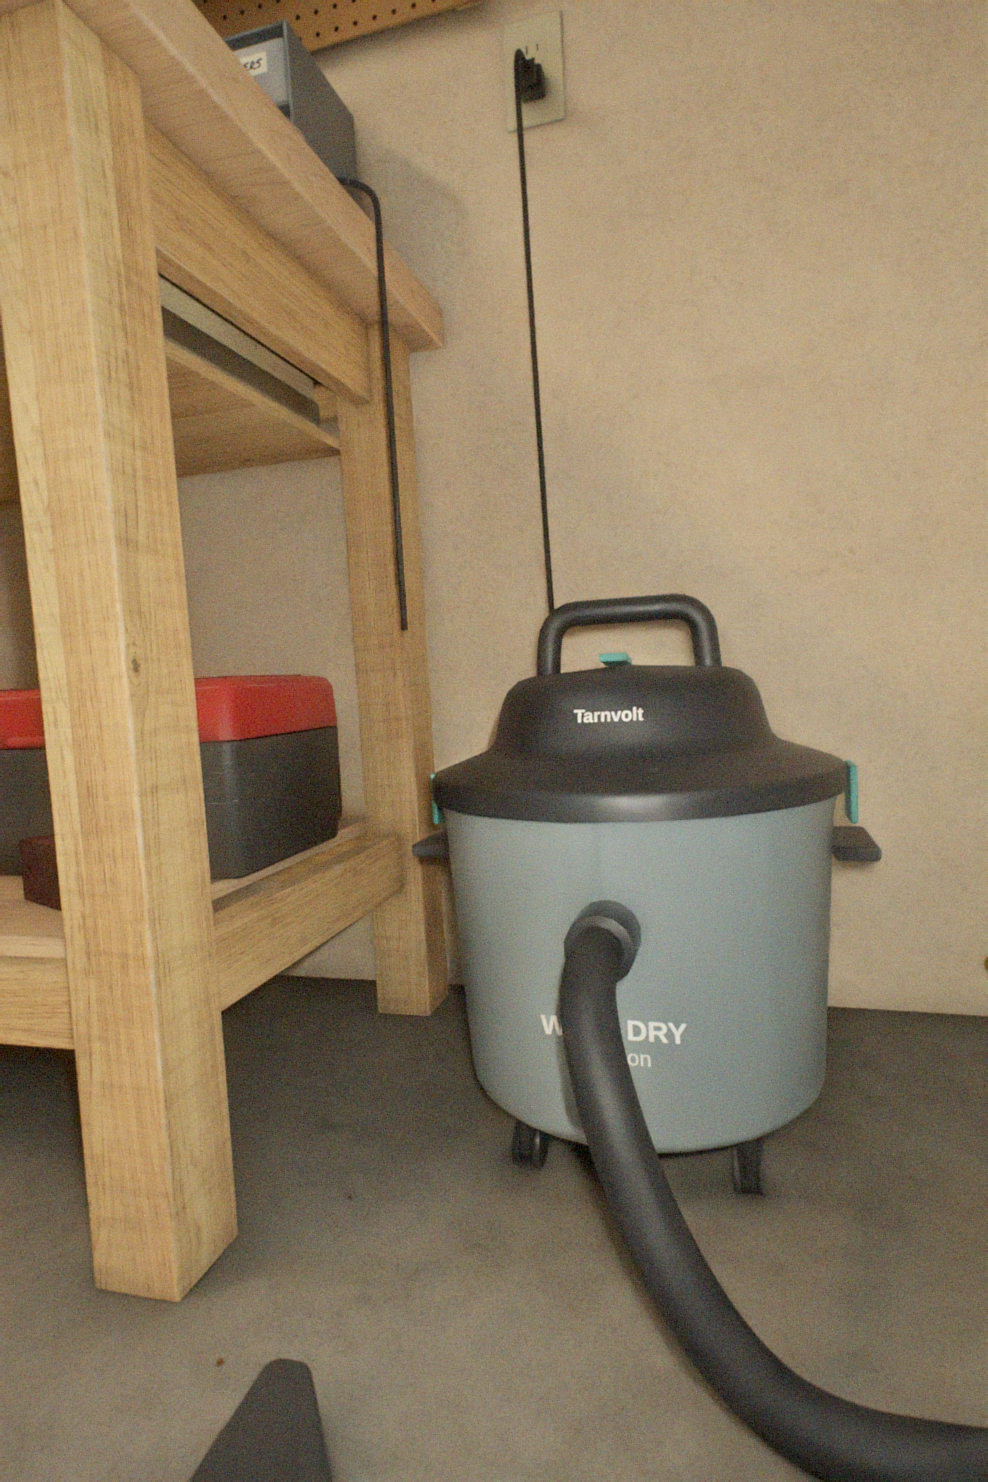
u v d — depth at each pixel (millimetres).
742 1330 414
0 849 794
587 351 990
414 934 1006
